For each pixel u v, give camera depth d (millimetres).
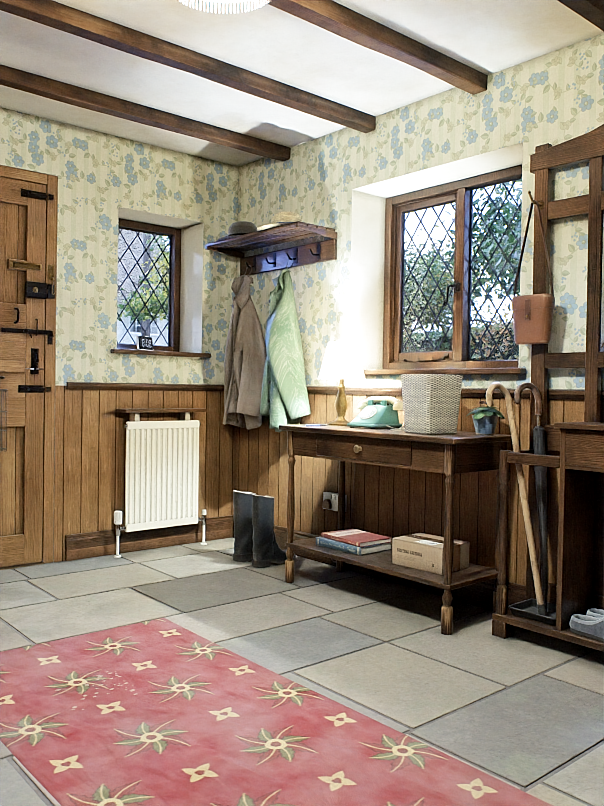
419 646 2663
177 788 1681
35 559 3770
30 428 3738
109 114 3505
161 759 1812
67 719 2019
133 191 4073
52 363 3801
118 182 4014
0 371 3621
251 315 4268
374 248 3891
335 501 3806
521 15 2637
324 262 3935
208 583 3471
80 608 3046
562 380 2883
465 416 3236
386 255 3928
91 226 3919
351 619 2964
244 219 4484
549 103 2925
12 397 3676
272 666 2449
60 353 3826
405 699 2202
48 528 3807
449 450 2781
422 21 2696
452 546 2792
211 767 1778
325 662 2492
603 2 2470
